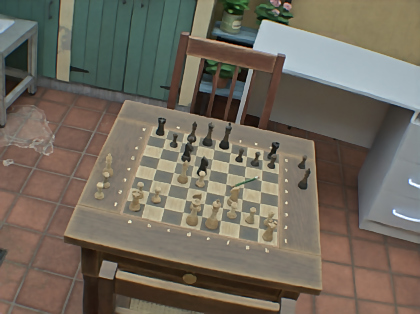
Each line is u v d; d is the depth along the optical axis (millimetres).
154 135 1674
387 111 2695
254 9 3201
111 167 1514
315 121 2828
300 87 2728
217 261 1314
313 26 3226
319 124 2834
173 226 1382
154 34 2812
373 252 2532
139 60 2917
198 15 2724
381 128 2735
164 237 1343
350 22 3179
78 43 2884
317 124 2836
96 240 1288
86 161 2654
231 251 1350
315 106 2775
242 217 1458
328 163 3051
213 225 1392
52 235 2226
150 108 1789
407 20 3117
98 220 1342
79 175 2562
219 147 1690
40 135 2742
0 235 2157
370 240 2598
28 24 2712
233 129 1785
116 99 3108
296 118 2840
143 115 1749
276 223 1381
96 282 1451
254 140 1758
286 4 2851
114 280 1006
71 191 2463
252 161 1649
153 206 1423
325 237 2556
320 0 3116
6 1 2751
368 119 2756
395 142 2399
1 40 2526
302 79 2699
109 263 1003
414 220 2485
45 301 1953
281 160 1701
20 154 2592
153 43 2846
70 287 2034
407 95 2244
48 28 2839
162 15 2743
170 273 1387
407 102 2191
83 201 1384
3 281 1976
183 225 1390
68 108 2983
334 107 2756
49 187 2453
